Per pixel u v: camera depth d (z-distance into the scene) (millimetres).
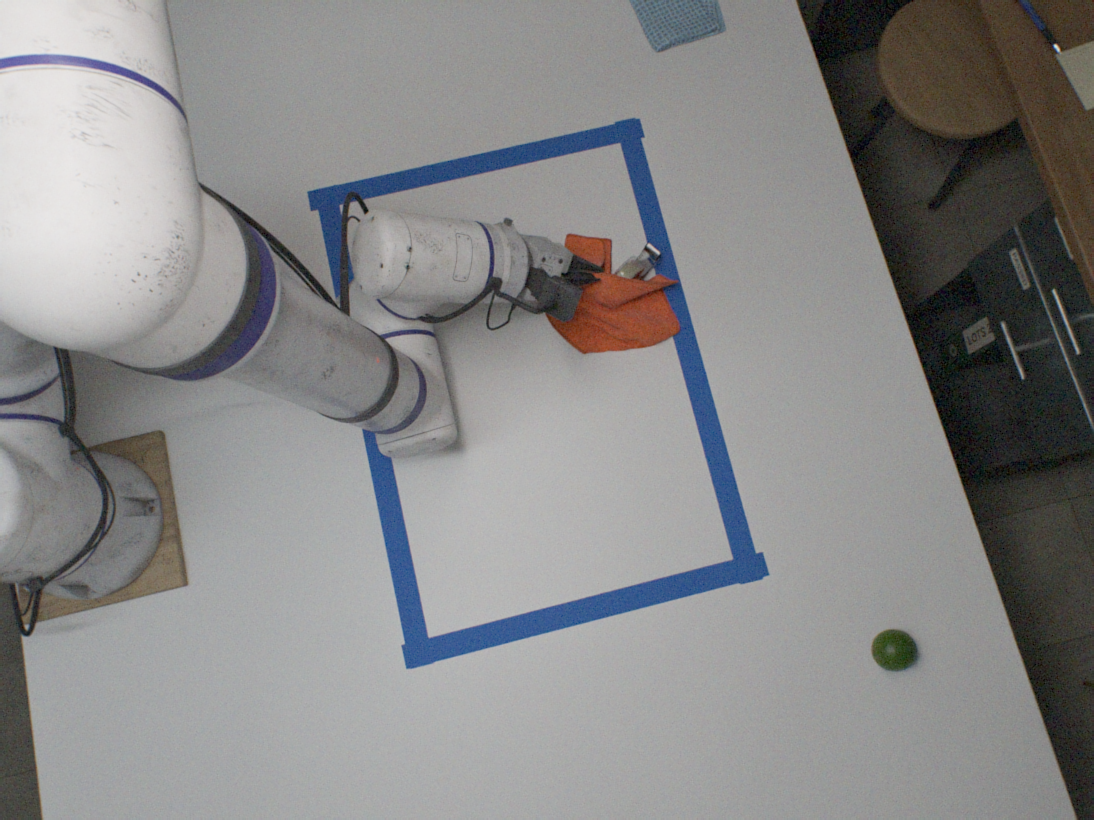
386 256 910
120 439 1169
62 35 460
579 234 1234
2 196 434
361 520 1157
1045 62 1335
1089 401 1386
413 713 1106
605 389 1187
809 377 1186
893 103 1656
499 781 1088
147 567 1133
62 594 1084
